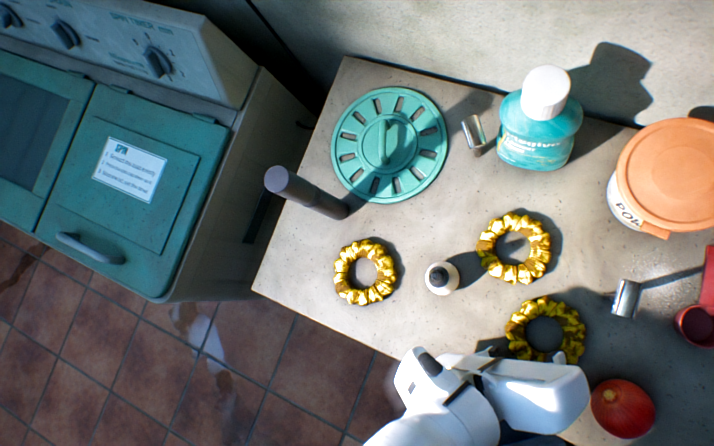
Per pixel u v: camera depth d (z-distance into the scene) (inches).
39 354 74.50
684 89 21.56
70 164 35.49
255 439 61.35
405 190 29.52
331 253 30.50
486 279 27.34
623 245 25.47
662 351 24.13
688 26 17.47
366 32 28.90
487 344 26.75
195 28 26.51
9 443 73.48
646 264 24.99
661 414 23.71
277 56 40.50
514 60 25.13
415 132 29.85
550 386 18.60
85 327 72.63
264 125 35.15
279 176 21.83
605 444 24.23
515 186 27.69
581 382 19.35
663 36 18.56
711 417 23.07
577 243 26.18
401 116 30.39
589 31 20.10
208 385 64.66
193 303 67.48
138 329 69.59
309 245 31.05
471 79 29.66
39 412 72.68
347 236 30.36
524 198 27.43
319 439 58.82
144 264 31.94
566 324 24.94
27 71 38.61
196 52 28.13
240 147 33.22
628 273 25.18
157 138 33.35
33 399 73.42
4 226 81.40
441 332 27.63
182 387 65.82
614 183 23.70
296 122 39.11
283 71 44.31
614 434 22.40
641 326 24.60
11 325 77.37
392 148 30.16
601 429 24.39
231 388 63.55
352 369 59.00
